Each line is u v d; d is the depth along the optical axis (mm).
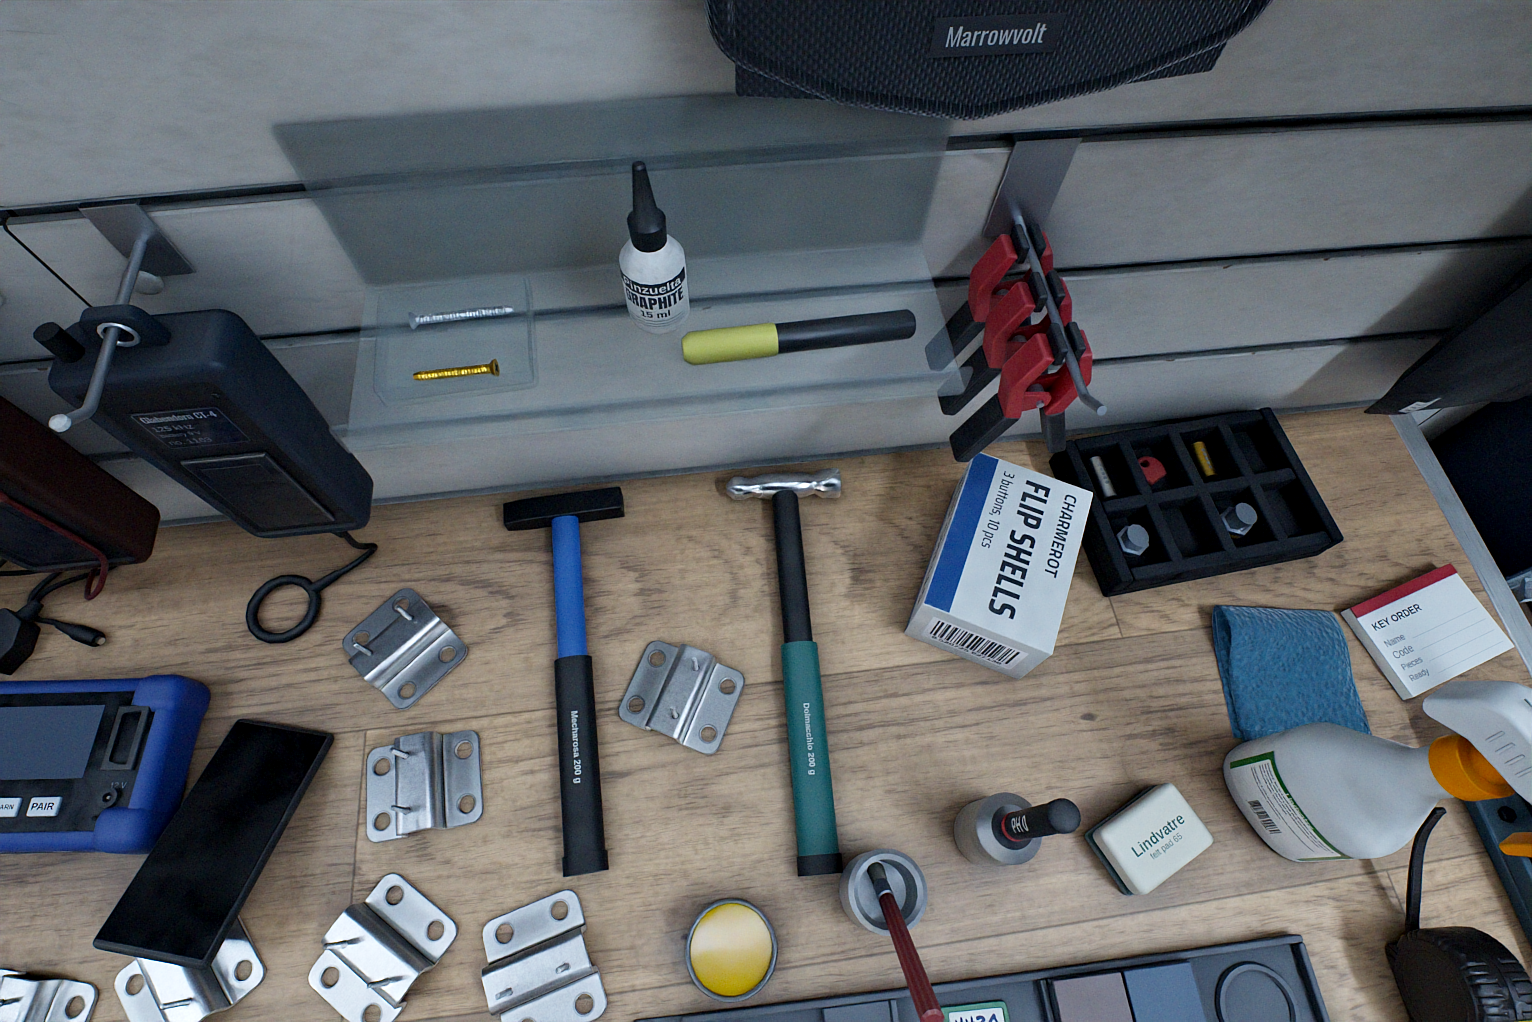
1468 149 419
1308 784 460
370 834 509
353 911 473
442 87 317
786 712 544
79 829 472
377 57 302
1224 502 623
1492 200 459
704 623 582
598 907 496
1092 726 555
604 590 592
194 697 524
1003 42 302
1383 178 432
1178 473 622
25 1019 443
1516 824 519
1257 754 504
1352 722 556
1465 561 620
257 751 518
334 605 581
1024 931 496
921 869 511
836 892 504
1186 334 549
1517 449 688
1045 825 403
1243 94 370
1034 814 410
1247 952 490
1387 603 589
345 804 520
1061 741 550
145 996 464
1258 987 481
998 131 374
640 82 327
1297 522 616
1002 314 414
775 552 609
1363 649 585
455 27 296
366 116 324
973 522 547
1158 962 481
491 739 541
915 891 466
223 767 509
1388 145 410
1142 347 556
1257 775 501
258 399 379
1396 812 418
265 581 588
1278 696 563
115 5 272
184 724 516
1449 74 372
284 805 494
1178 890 508
